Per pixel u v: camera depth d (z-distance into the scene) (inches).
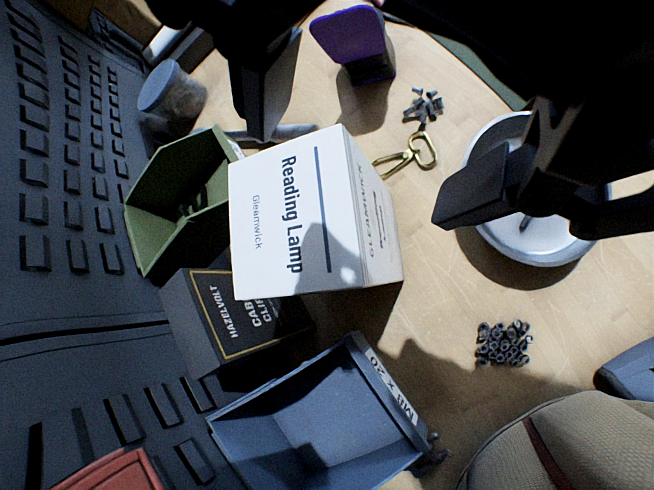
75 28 15.31
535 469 5.12
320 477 8.07
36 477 5.15
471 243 10.49
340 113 13.25
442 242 10.95
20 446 3.86
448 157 11.06
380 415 8.25
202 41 17.29
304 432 9.24
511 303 9.67
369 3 13.15
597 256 8.28
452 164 10.97
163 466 5.47
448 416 10.16
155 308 9.23
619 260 7.84
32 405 4.20
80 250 7.35
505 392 9.36
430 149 11.38
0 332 4.45
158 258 8.93
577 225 2.33
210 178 12.07
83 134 10.30
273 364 12.57
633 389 6.73
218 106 17.07
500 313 9.81
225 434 7.63
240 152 10.97
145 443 5.58
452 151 11.00
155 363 7.78
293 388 9.55
